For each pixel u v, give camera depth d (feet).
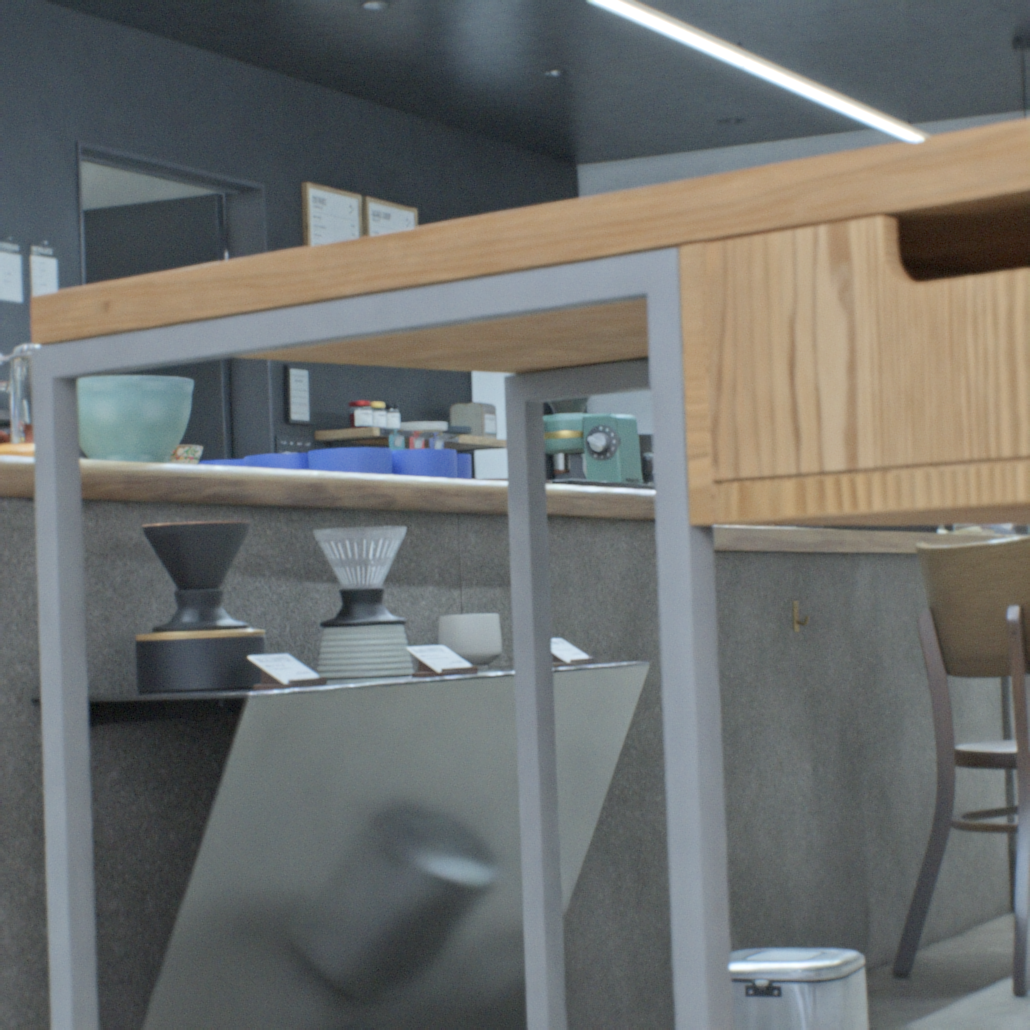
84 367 5.882
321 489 11.325
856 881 17.774
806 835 16.993
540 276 4.962
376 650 11.071
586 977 13.801
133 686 10.345
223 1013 9.986
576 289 4.902
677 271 4.742
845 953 12.445
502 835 11.632
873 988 17.050
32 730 9.766
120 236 26.337
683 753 4.729
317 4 23.336
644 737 14.602
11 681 9.670
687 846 4.723
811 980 12.038
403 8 23.613
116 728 10.232
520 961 12.304
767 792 16.436
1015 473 4.262
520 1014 12.529
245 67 25.637
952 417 4.337
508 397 7.152
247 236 25.828
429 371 28.628
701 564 4.746
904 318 4.401
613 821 14.191
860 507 4.466
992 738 20.662
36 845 9.752
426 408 28.526
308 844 10.103
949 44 26.030
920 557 17.603
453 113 28.615
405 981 11.289
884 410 4.428
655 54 25.975
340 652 11.082
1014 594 16.825
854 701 17.917
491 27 24.509
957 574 17.125
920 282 5.192
